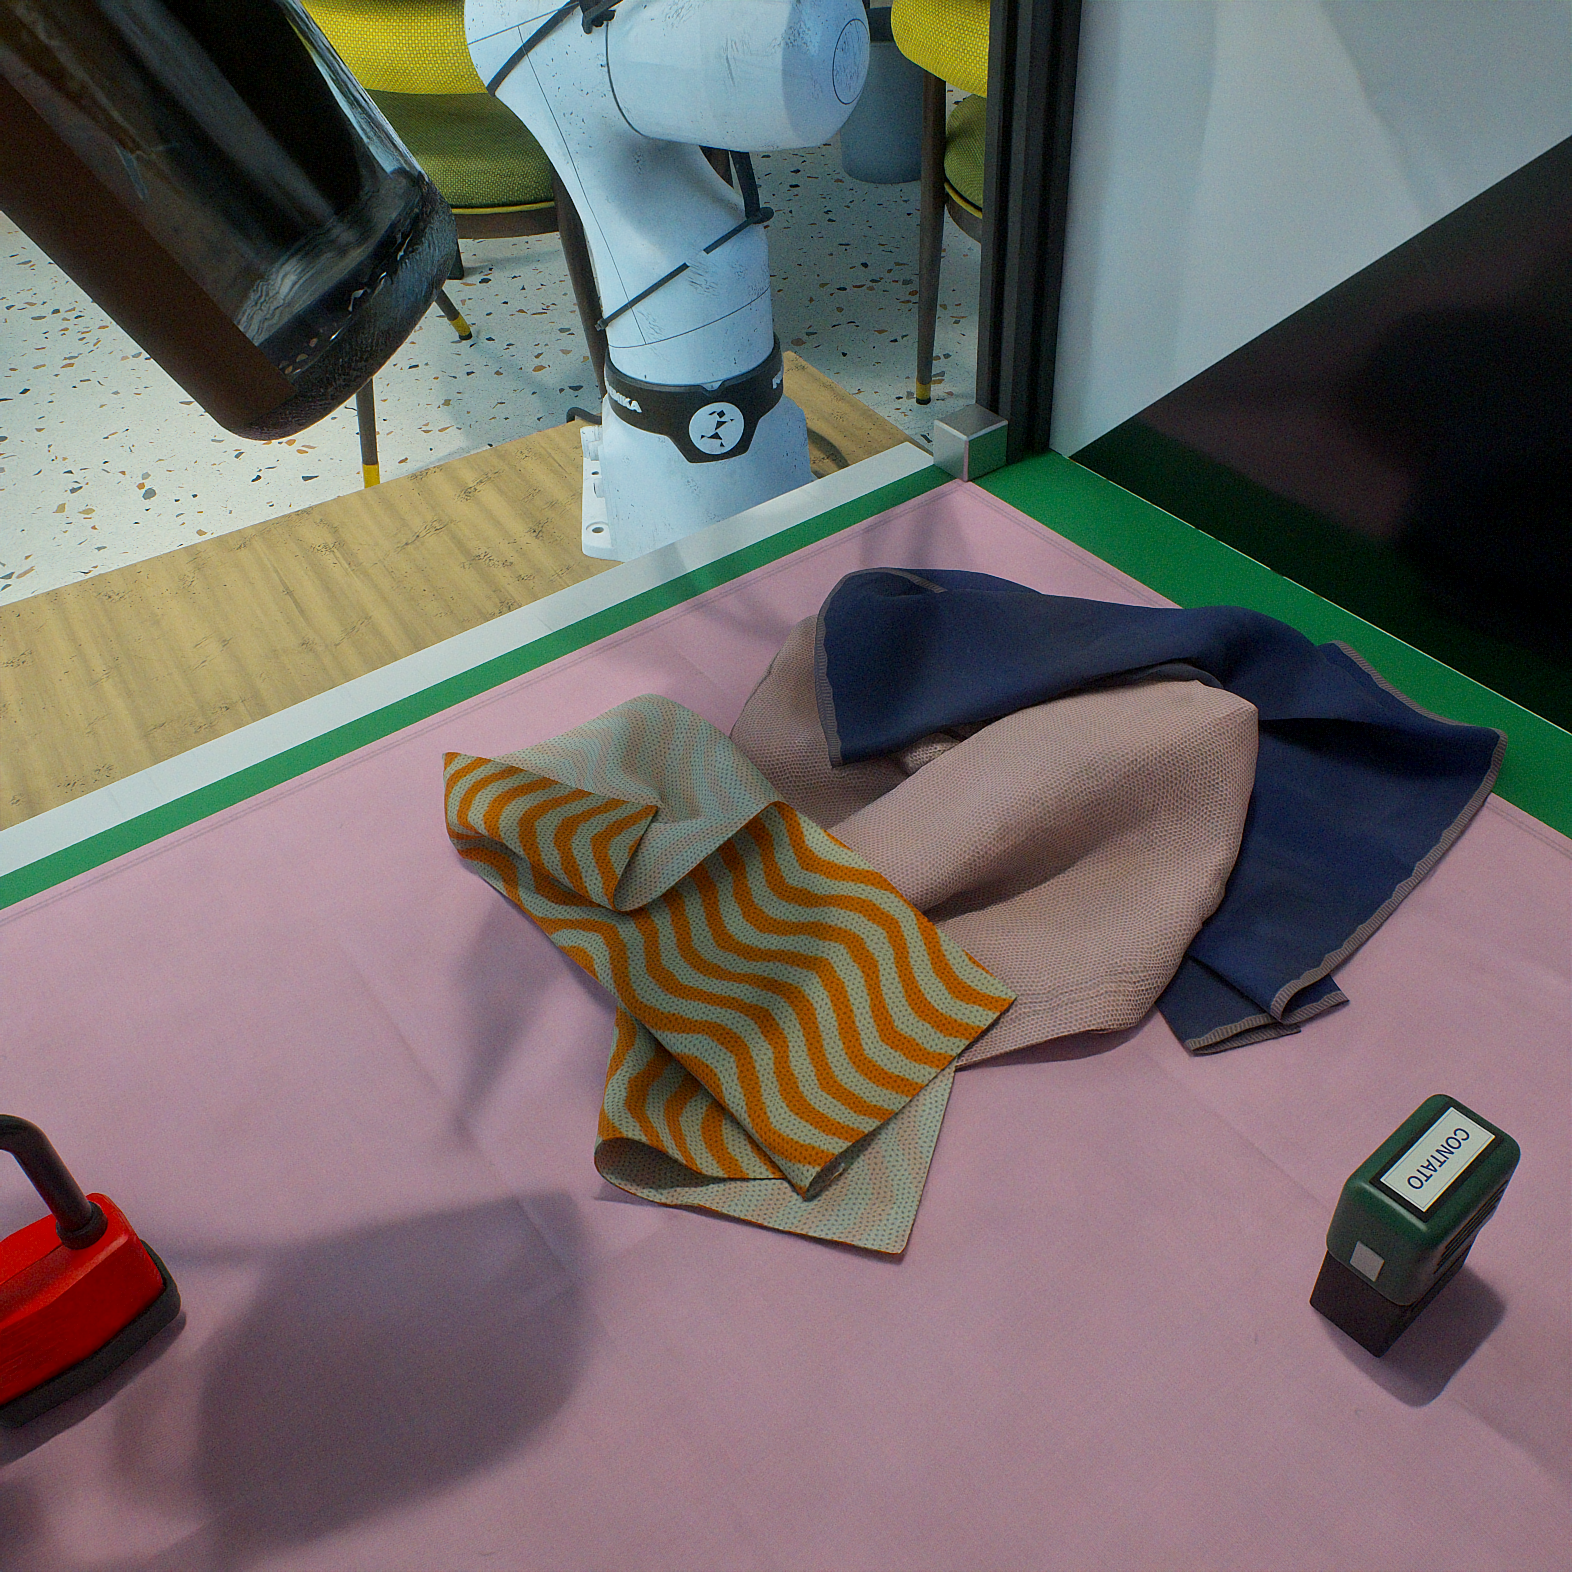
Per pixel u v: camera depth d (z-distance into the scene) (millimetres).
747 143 858
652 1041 518
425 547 1103
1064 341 773
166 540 2144
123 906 592
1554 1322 437
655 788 606
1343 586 692
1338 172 602
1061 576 726
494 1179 491
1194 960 541
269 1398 439
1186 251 682
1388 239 597
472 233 1908
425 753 652
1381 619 682
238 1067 530
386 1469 422
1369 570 675
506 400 2405
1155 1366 433
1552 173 533
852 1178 483
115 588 1083
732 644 699
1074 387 781
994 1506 407
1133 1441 418
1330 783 606
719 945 542
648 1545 404
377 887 593
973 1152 489
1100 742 561
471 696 681
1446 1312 441
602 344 1974
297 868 603
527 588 1057
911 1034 513
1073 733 568
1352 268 616
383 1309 458
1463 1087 499
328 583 1074
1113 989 517
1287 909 549
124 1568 406
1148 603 707
